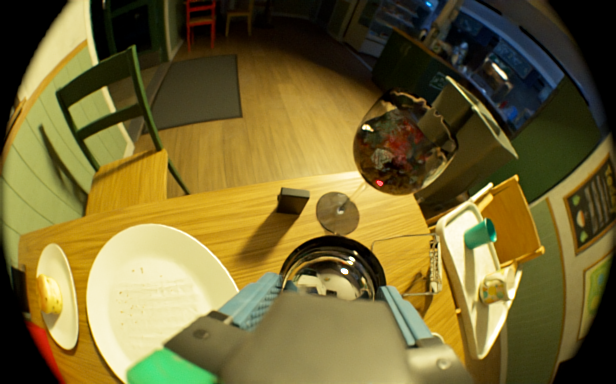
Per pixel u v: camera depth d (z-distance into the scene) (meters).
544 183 0.778
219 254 0.230
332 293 0.093
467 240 0.354
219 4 2.705
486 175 0.896
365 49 2.818
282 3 3.250
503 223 0.516
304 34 2.865
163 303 0.171
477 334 0.253
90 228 0.169
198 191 1.009
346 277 0.097
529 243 0.387
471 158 0.757
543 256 0.715
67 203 0.318
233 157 1.175
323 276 0.098
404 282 0.276
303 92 1.717
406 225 0.331
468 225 0.397
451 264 0.314
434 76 1.599
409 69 1.679
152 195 0.499
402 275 0.282
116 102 1.115
